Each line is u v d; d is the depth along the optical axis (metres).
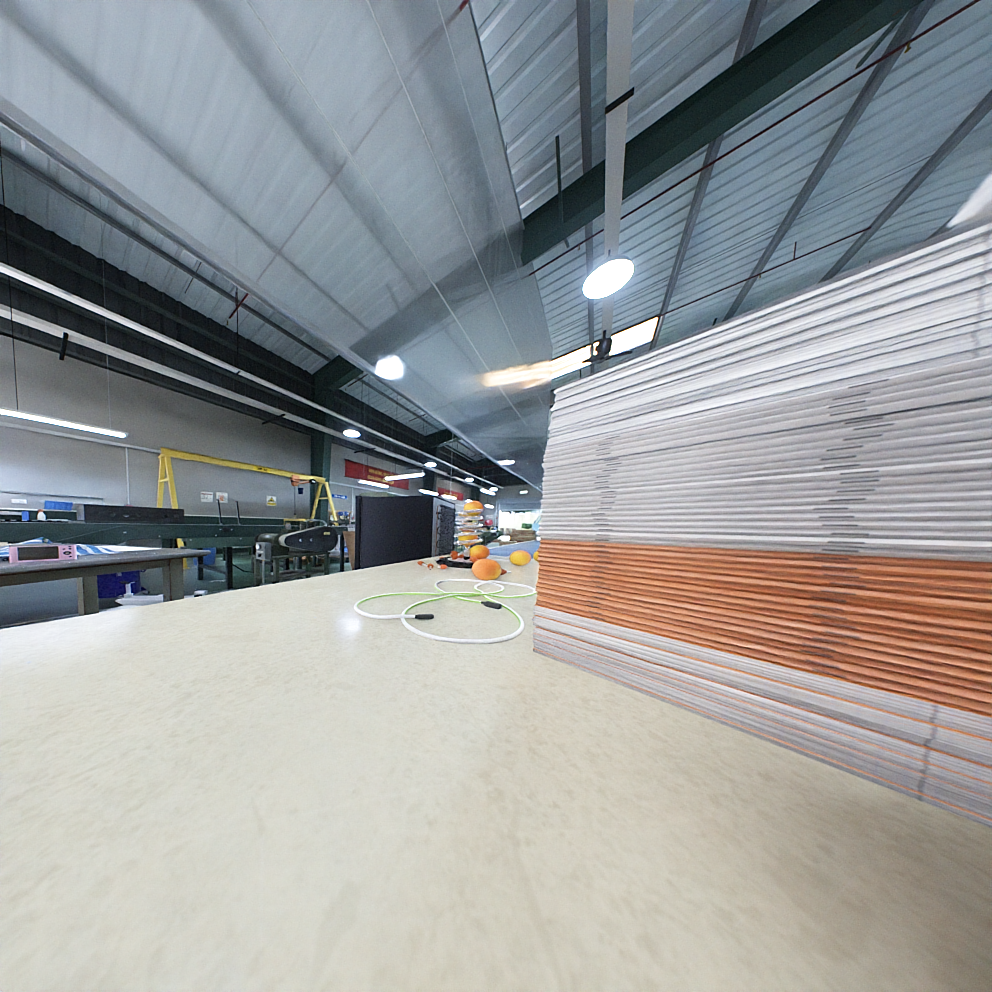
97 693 0.215
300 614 0.412
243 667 0.258
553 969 0.084
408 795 0.138
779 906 0.099
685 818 0.129
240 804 0.132
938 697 0.137
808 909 0.099
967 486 0.130
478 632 0.354
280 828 0.122
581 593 0.264
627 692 0.229
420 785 0.143
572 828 0.124
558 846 0.117
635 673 0.232
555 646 0.284
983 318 0.131
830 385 0.162
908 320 0.145
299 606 0.452
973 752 0.130
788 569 0.171
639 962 0.086
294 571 3.086
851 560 0.154
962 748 0.132
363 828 0.123
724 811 0.133
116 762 0.154
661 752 0.168
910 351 0.146
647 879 0.106
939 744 0.136
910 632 0.143
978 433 0.127
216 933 0.090
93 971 0.082
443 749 0.167
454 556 0.991
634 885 0.105
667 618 0.218
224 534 2.678
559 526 0.282
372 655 0.286
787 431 0.170
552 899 0.100
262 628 0.354
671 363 0.222
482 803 0.135
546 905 0.099
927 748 0.139
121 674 0.242
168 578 0.984
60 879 0.103
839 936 0.092
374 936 0.090
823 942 0.091
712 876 0.108
